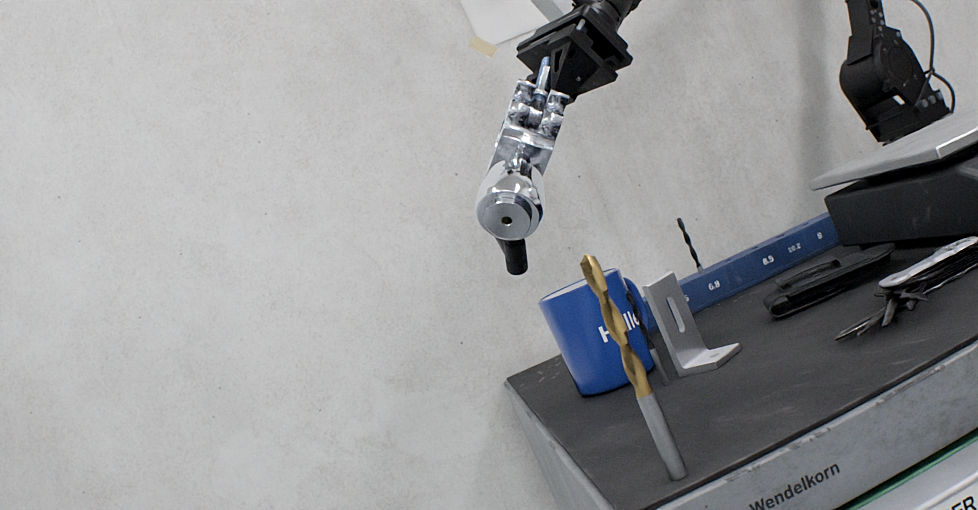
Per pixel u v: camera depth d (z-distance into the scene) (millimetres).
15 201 1062
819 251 949
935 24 1137
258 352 1073
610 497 463
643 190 1105
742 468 427
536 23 1104
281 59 1087
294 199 1082
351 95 1090
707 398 576
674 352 670
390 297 1084
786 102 1120
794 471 425
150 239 1071
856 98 994
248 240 1077
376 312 1083
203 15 1083
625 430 589
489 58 1101
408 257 1087
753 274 944
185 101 1079
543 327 1093
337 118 1088
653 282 677
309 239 1081
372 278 1084
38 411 1055
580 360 738
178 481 1062
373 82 1092
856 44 983
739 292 943
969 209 618
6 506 1048
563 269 1096
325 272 1081
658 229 1105
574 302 728
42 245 1063
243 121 1082
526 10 1104
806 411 455
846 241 846
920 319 518
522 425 1053
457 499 1080
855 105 1011
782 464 425
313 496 1071
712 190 1110
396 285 1085
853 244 836
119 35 1077
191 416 1066
